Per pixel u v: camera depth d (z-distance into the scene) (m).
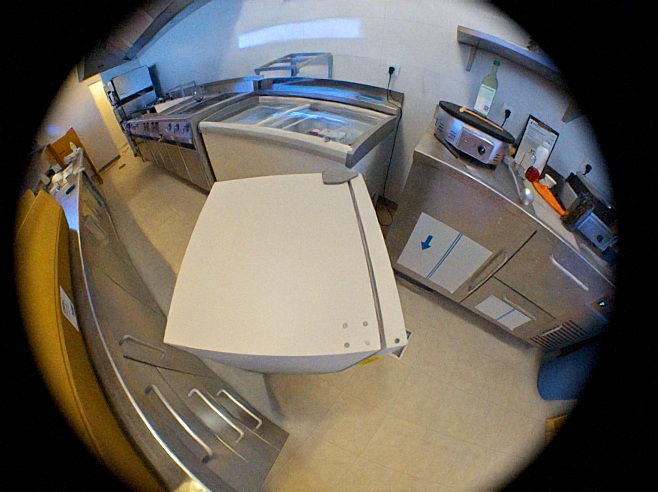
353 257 0.412
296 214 0.482
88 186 1.323
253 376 0.972
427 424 0.759
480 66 0.565
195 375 0.626
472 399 0.796
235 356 0.334
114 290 0.550
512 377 0.811
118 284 0.636
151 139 1.797
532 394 0.686
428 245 0.920
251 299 0.358
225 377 0.953
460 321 1.125
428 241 0.905
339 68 1.053
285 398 0.906
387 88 0.976
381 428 0.783
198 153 1.311
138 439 0.146
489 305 0.876
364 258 0.411
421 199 0.782
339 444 0.741
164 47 1.406
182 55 1.447
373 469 0.630
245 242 0.434
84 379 0.143
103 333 0.251
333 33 0.846
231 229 0.457
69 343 0.156
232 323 0.330
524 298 0.678
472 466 0.519
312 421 0.828
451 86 0.762
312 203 0.504
